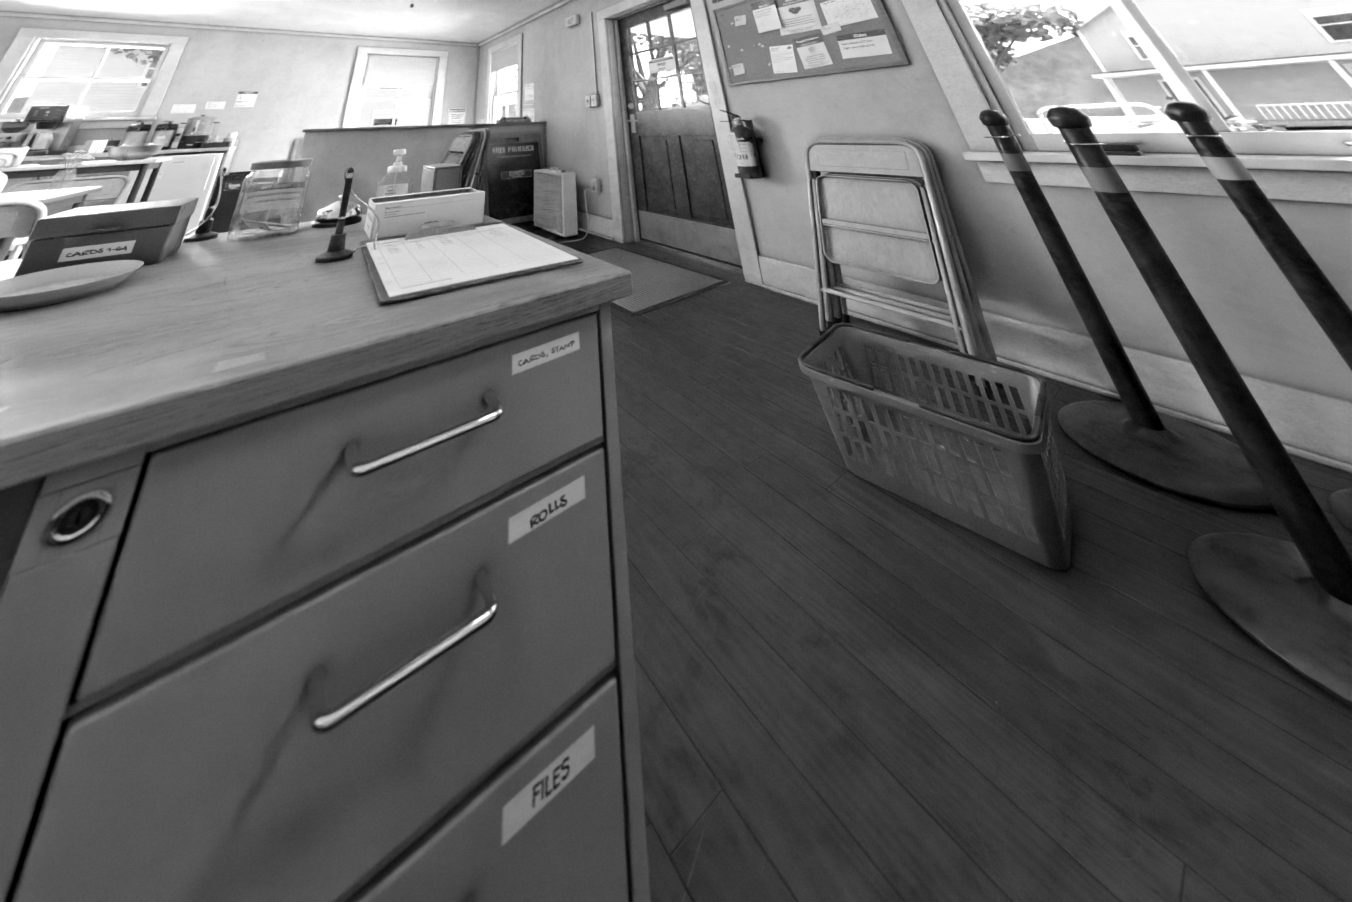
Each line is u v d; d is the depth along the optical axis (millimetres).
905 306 1371
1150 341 1098
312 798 259
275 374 313
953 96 1524
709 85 2457
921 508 825
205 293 477
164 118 4083
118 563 260
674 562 744
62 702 233
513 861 287
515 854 288
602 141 3217
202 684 256
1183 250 1087
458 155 3160
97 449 262
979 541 757
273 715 264
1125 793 474
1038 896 414
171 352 344
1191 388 1028
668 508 849
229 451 299
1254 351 983
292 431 318
